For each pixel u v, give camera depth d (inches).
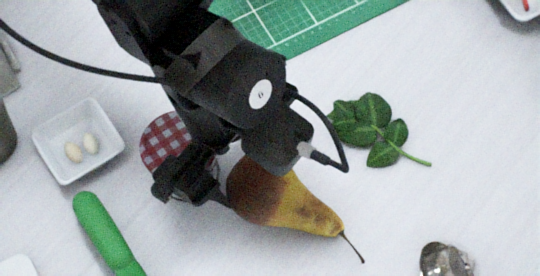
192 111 30.05
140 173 37.79
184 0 27.69
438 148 37.13
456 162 36.79
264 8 40.83
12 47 41.18
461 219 35.68
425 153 37.08
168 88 29.75
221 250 35.96
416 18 40.02
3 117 36.57
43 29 41.48
